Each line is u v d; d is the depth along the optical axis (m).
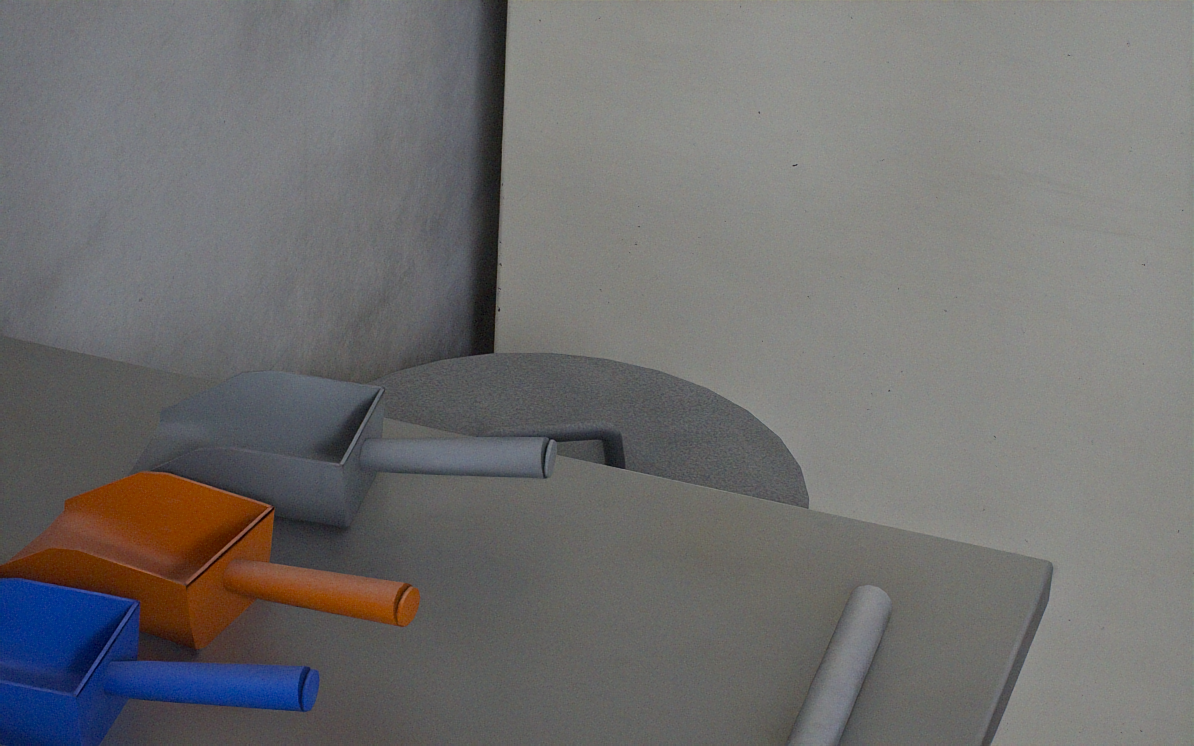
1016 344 2.967
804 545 2.000
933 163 2.911
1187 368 2.926
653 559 1.980
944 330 2.982
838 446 3.071
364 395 2.034
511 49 2.988
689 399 2.518
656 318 3.069
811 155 2.944
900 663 1.903
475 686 1.867
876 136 2.916
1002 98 2.863
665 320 3.067
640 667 1.889
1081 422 2.982
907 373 3.014
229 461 1.972
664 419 2.489
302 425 2.049
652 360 3.090
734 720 1.851
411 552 1.975
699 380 3.085
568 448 2.443
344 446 2.047
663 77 2.954
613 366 2.554
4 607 1.853
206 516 1.937
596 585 1.955
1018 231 2.916
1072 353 2.954
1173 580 3.027
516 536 1.994
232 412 2.057
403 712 1.844
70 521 1.977
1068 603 3.072
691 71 2.942
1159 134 2.834
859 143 2.924
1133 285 2.905
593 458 2.433
